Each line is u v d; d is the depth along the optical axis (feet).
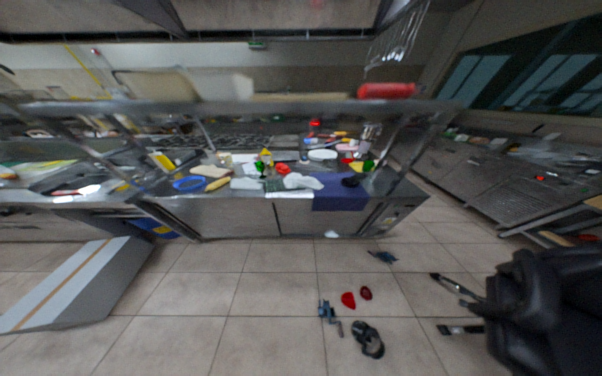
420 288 3.442
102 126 13.071
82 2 4.101
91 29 4.856
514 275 2.326
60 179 2.979
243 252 4.283
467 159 5.514
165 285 3.540
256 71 9.961
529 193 4.038
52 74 10.130
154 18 3.969
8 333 2.354
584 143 4.330
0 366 2.480
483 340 2.701
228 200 2.760
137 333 2.817
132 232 4.204
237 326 2.893
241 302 3.233
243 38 5.070
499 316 1.948
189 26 4.771
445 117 1.539
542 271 1.856
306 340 2.718
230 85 1.360
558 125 4.760
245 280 3.623
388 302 3.212
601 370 1.555
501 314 1.908
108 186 2.923
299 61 9.562
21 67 9.854
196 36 5.114
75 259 3.284
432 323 2.909
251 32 4.979
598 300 1.887
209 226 3.696
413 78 10.236
